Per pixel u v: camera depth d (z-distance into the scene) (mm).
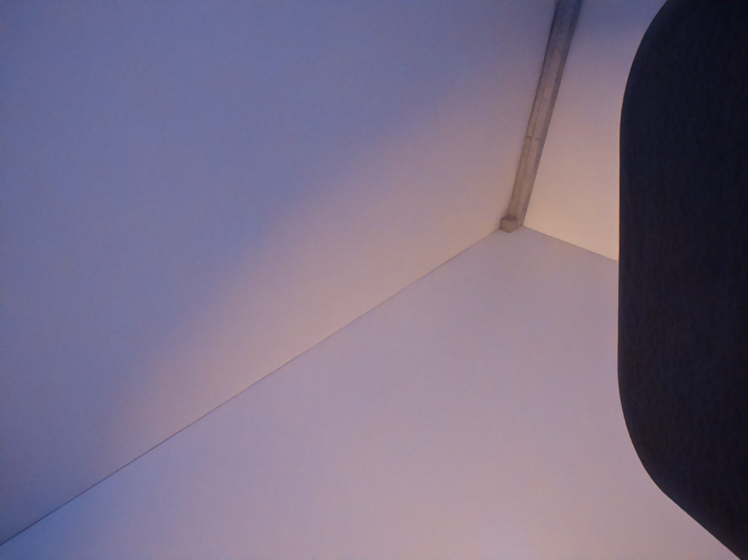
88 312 403
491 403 619
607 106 874
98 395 443
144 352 464
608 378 675
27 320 367
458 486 514
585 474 539
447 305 794
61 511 456
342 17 484
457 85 696
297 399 599
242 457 523
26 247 346
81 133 344
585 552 463
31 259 352
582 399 637
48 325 381
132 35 344
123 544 436
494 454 552
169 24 360
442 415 596
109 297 413
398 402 608
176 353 495
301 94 484
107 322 421
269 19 422
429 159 719
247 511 473
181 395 524
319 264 618
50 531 440
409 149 669
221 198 461
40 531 439
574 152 943
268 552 441
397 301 792
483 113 790
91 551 428
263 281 552
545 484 524
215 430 550
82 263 383
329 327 695
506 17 724
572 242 1014
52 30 306
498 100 811
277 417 573
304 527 464
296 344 650
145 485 486
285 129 487
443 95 679
